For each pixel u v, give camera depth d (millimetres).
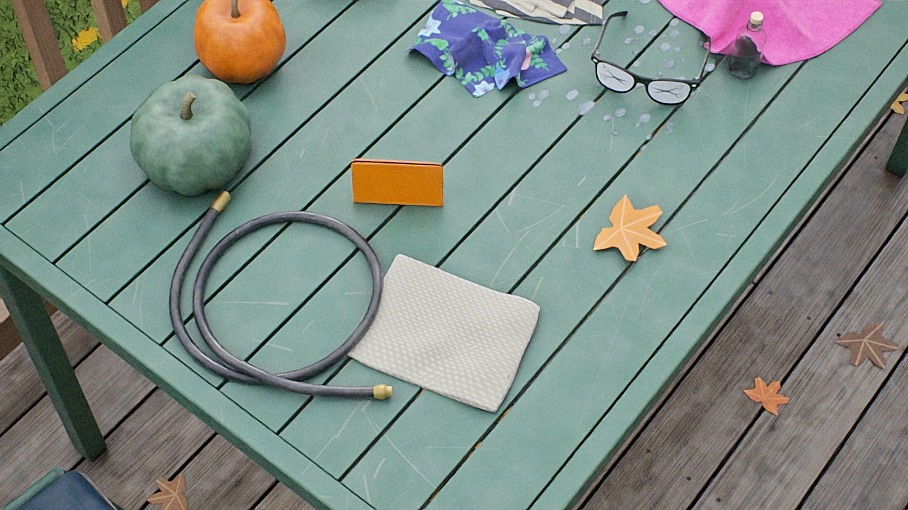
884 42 1854
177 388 1542
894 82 1813
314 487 1476
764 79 1814
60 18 2867
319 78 1804
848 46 1849
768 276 2528
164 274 1628
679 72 1819
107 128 1752
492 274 1634
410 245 1656
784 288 2514
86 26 2855
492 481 1484
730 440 2338
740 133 1762
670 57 1834
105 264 1635
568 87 1801
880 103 1793
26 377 2388
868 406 2429
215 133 1622
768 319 2476
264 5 1749
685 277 1636
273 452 1499
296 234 1663
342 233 1658
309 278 1628
